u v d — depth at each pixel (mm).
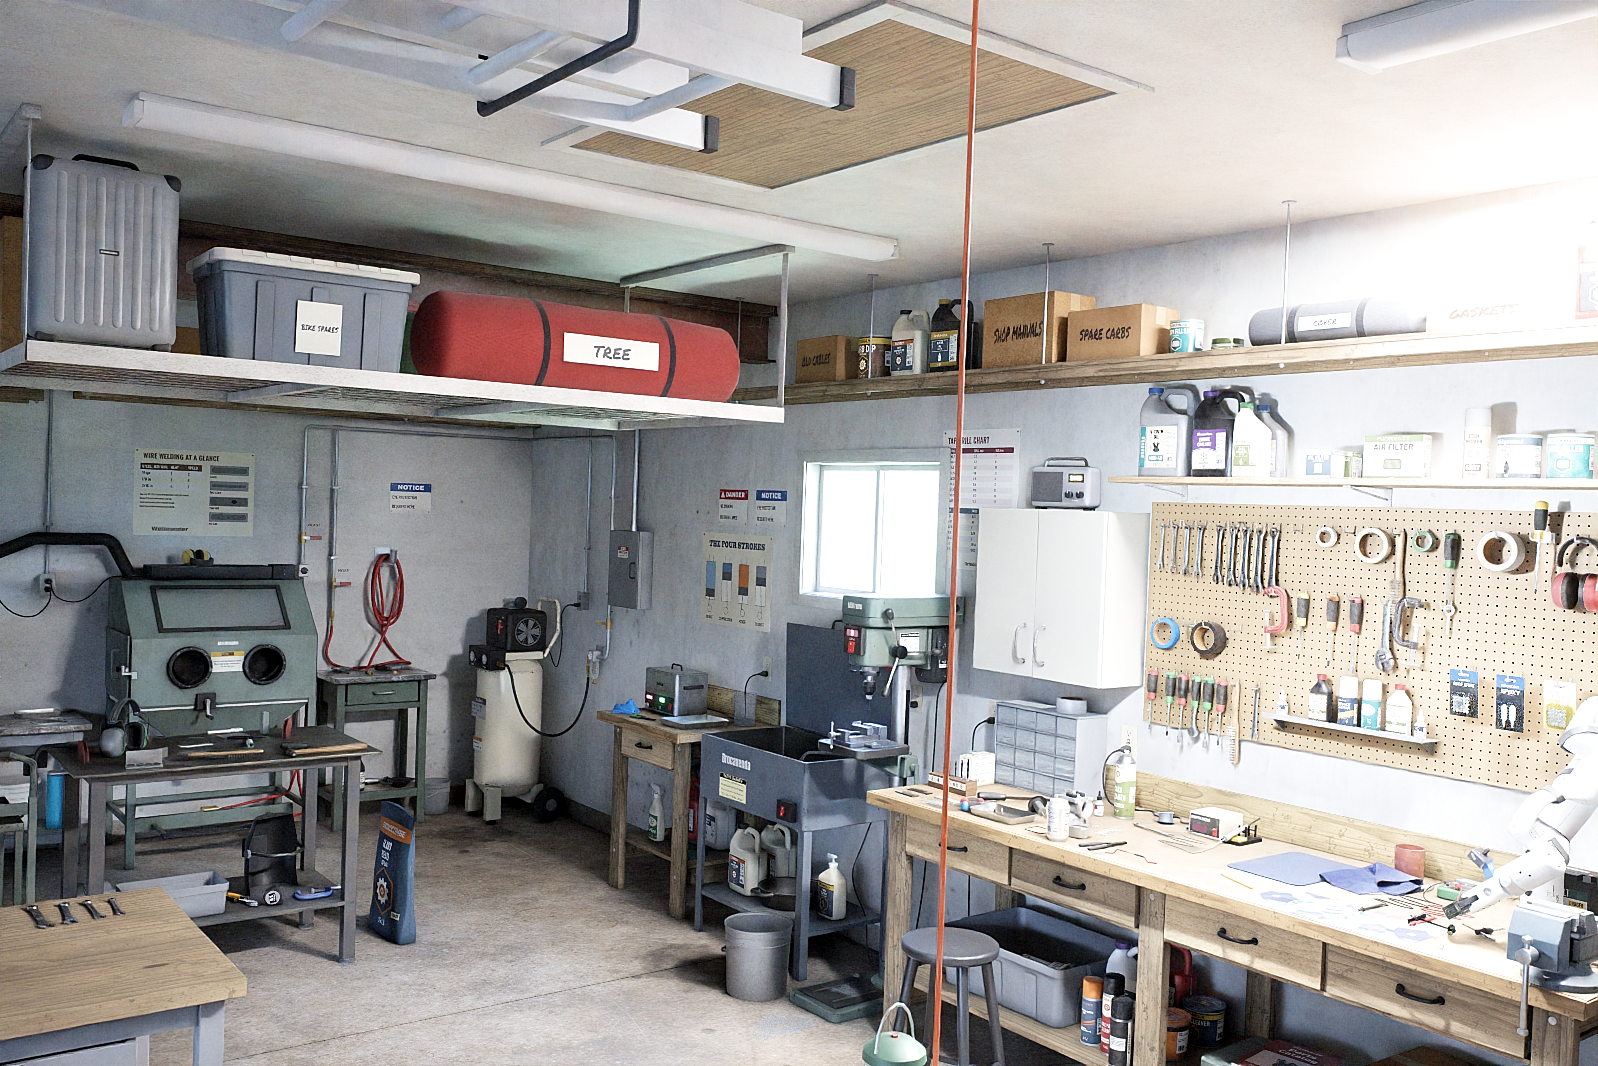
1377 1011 3368
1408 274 4000
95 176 3718
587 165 3886
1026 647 4859
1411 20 2472
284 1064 4483
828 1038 4870
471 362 4364
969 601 5436
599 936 5911
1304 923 3448
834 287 5885
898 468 5865
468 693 8363
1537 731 3669
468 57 2276
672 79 2490
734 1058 4664
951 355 5268
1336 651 4141
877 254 4756
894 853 4806
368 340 4129
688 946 5821
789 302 6367
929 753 5609
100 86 3283
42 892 6248
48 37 2932
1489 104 3030
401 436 8042
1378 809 4049
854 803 5574
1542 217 3700
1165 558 4652
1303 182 3782
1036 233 4599
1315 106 3090
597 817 7823
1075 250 4869
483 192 4283
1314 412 4237
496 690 7854
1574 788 3219
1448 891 3670
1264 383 4380
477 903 6323
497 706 7854
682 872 6186
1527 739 3689
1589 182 3606
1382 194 3885
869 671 5196
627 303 5843
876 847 5866
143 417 7191
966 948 4006
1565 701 3555
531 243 5118
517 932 5924
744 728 6310
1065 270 5060
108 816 7093
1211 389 4540
